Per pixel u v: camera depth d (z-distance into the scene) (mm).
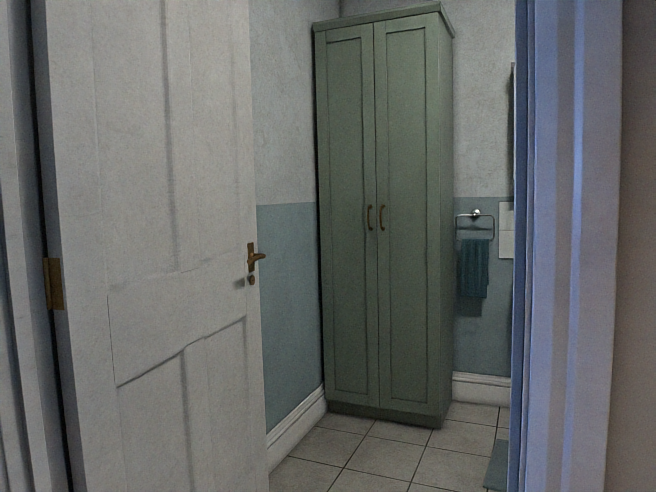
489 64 2435
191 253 1273
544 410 430
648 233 393
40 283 869
